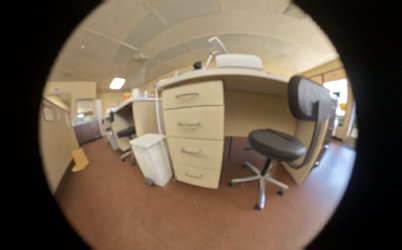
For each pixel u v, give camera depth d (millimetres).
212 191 476
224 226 201
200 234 170
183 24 700
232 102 562
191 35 1080
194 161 426
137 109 565
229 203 349
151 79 3577
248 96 504
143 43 957
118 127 872
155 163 466
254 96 486
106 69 1074
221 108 311
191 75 287
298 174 250
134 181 493
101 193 209
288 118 398
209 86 301
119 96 3701
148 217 227
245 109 540
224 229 183
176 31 882
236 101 549
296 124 365
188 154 426
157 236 129
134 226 136
